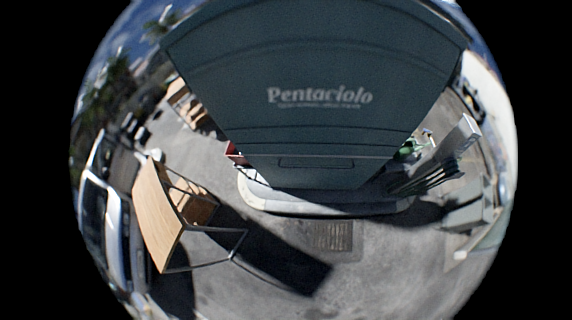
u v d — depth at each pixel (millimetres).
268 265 1184
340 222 1326
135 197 668
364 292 870
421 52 167
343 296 897
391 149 586
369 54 237
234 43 240
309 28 208
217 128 2299
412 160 1081
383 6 112
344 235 1251
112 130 1037
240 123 532
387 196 1232
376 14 138
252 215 1483
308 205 1330
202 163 1951
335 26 194
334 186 1204
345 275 1029
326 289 978
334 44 232
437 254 786
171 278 991
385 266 976
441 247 809
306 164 833
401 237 1094
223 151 2003
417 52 174
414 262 877
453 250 667
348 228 1280
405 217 1195
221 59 273
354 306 794
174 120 2879
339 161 759
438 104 2034
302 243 1276
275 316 831
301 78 337
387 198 1227
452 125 1679
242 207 1542
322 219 1376
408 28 131
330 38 224
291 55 276
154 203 621
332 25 193
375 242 1148
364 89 335
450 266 548
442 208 1074
